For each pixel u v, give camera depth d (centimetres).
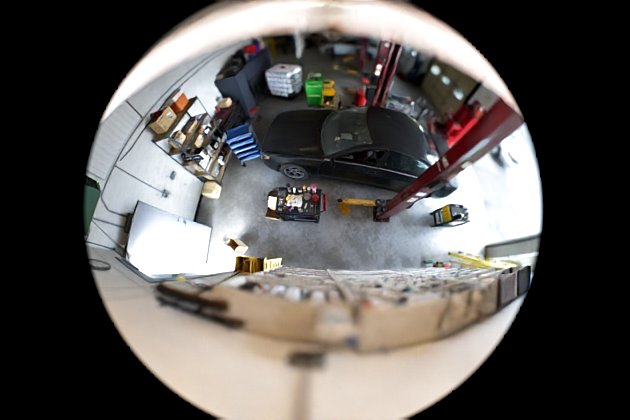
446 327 49.3
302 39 616.8
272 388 31.2
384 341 58.7
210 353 41.8
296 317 76.4
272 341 67.3
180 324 53.9
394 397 23.4
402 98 380.0
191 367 28.2
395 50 186.5
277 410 20.9
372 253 300.8
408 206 244.9
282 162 290.5
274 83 422.0
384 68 227.2
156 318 46.8
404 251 298.7
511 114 34.6
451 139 384.7
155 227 161.8
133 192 148.7
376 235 313.1
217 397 19.6
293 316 76.6
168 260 184.7
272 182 359.5
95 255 58.9
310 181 357.9
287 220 310.0
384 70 232.0
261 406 21.4
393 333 59.9
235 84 307.3
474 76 218.5
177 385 16.5
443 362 32.7
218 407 15.7
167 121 164.6
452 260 282.0
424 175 157.8
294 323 75.0
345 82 525.5
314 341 70.8
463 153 91.7
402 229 315.2
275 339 70.1
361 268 291.6
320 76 357.2
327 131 298.8
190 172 292.0
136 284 69.0
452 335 51.1
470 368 20.3
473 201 333.3
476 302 51.1
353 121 329.5
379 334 60.5
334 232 317.8
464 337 43.5
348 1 10.3
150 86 121.2
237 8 10.5
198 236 272.7
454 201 334.7
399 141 222.0
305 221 305.9
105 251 85.7
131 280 69.5
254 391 27.8
